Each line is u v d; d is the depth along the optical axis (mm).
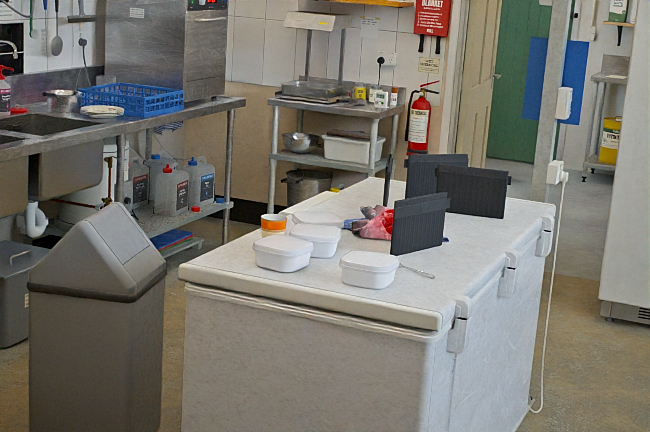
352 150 6220
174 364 4566
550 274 6295
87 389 3581
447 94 6273
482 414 3442
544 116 4100
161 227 5637
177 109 5592
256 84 6757
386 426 2820
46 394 3614
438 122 6344
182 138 7012
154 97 5356
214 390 3011
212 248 6348
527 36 9567
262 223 3108
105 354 3539
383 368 2790
